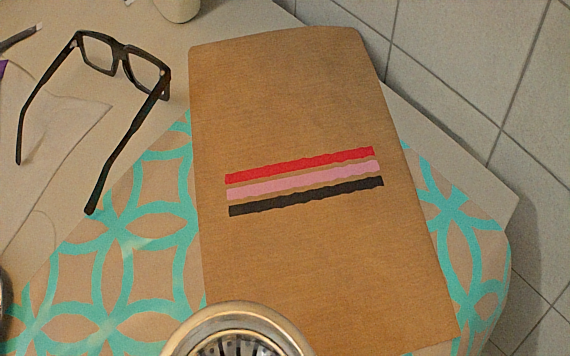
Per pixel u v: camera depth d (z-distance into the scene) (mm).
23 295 365
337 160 459
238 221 418
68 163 431
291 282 399
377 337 387
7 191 409
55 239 394
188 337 294
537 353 662
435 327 394
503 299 479
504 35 436
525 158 500
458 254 427
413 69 543
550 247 541
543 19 396
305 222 426
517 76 451
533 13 400
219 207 422
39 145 436
